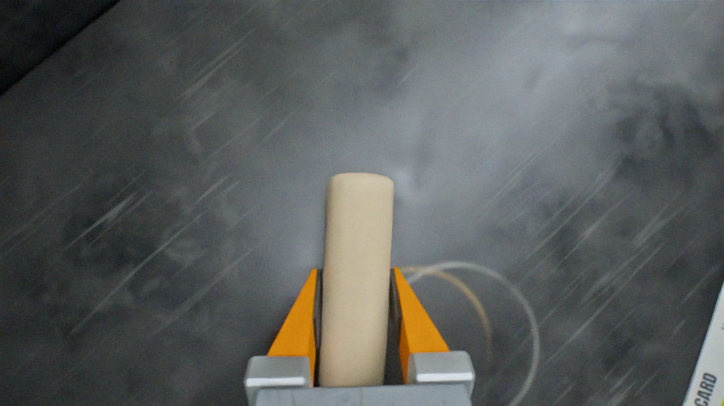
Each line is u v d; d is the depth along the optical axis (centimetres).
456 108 22.4
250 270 21.2
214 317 20.9
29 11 18.8
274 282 21.2
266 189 21.5
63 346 20.4
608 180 22.5
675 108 23.0
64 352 20.4
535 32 22.9
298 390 12.6
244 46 22.1
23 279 20.6
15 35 19.3
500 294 21.7
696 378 21.7
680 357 21.9
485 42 22.7
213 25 22.1
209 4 22.2
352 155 21.9
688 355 21.9
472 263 21.8
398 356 21.2
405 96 22.3
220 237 21.2
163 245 21.1
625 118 22.8
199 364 20.7
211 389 20.6
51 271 20.7
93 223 21.0
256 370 13.9
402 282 18.8
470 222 21.9
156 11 22.0
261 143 21.7
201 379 20.6
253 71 22.0
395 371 21.1
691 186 22.7
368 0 22.6
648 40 23.2
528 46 22.8
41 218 20.9
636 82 23.0
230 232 21.3
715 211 22.6
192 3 22.1
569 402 21.4
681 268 22.3
